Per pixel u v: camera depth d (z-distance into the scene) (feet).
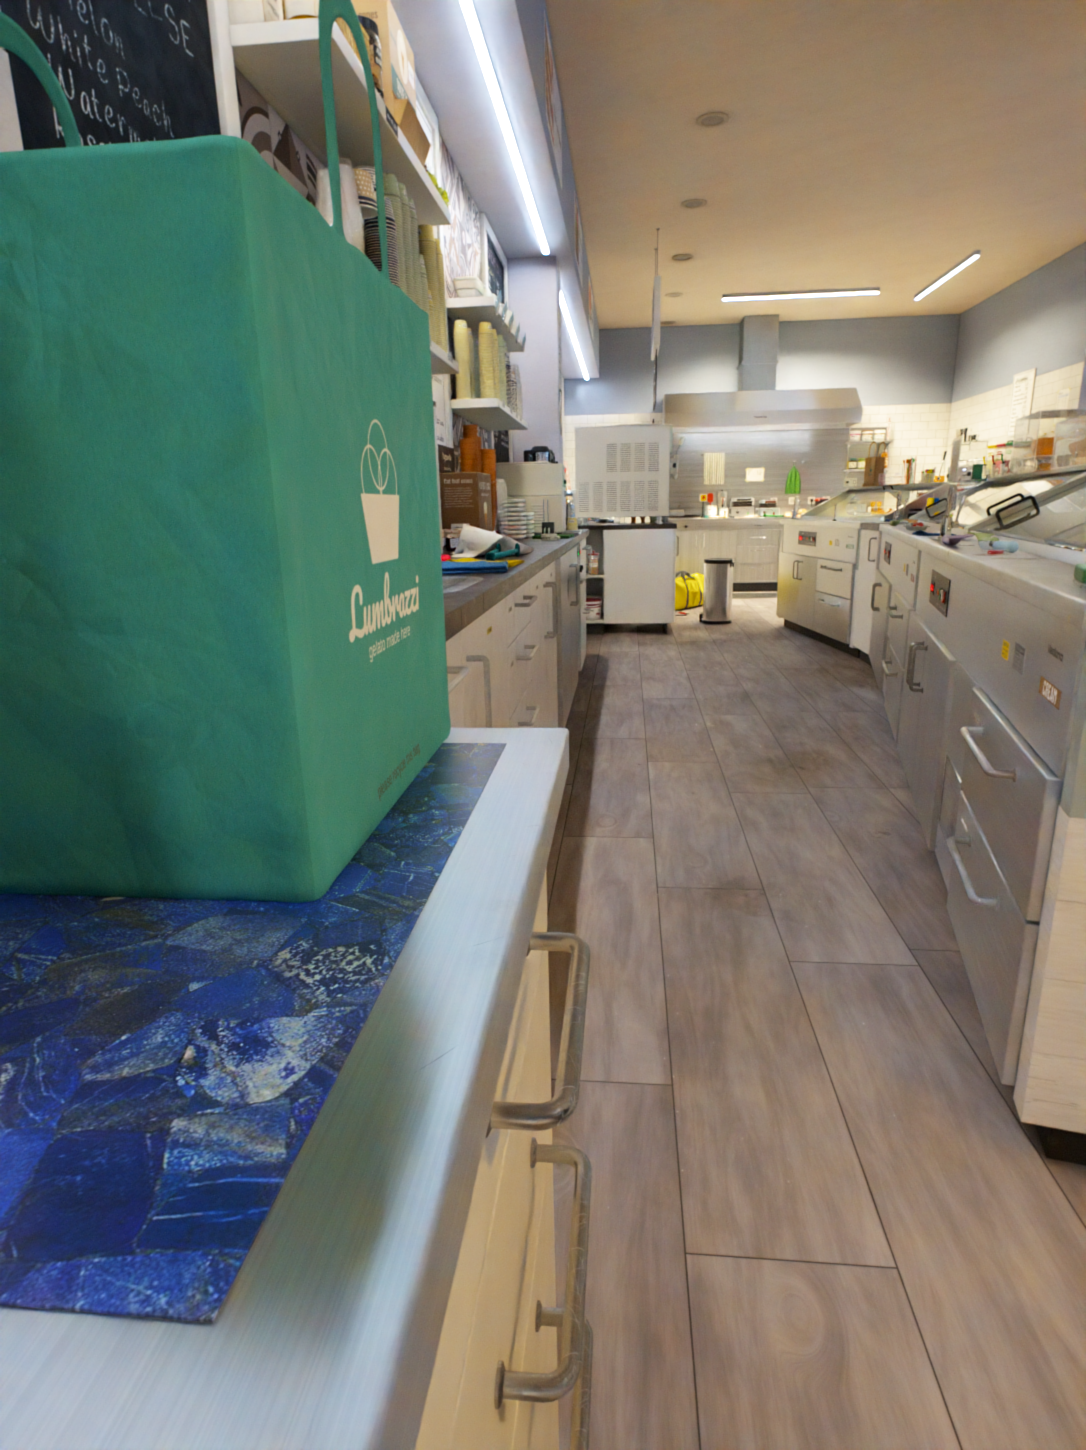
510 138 11.449
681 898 7.484
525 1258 1.800
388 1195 0.687
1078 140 16.438
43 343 1.025
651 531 22.054
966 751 6.166
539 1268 2.101
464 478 11.058
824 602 19.633
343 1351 0.560
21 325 1.022
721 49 12.876
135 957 1.059
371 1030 0.906
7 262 1.004
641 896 7.538
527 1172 1.829
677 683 16.488
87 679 1.140
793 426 33.062
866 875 7.862
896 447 33.097
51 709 1.158
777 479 33.841
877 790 10.160
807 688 15.798
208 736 1.144
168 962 1.046
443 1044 0.879
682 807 9.732
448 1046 0.876
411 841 1.412
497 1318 1.404
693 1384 3.346
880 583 15.317
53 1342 0.570
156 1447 0.504
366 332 1.406
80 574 1.101
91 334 1.017
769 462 33.699
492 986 0.985
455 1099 0.797
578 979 1.581
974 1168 4.395
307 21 5.191
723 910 7.246
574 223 17.878
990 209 20.273
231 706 1.130
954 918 6.207
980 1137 4.608
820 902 7.352
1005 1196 4.214
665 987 6.108
